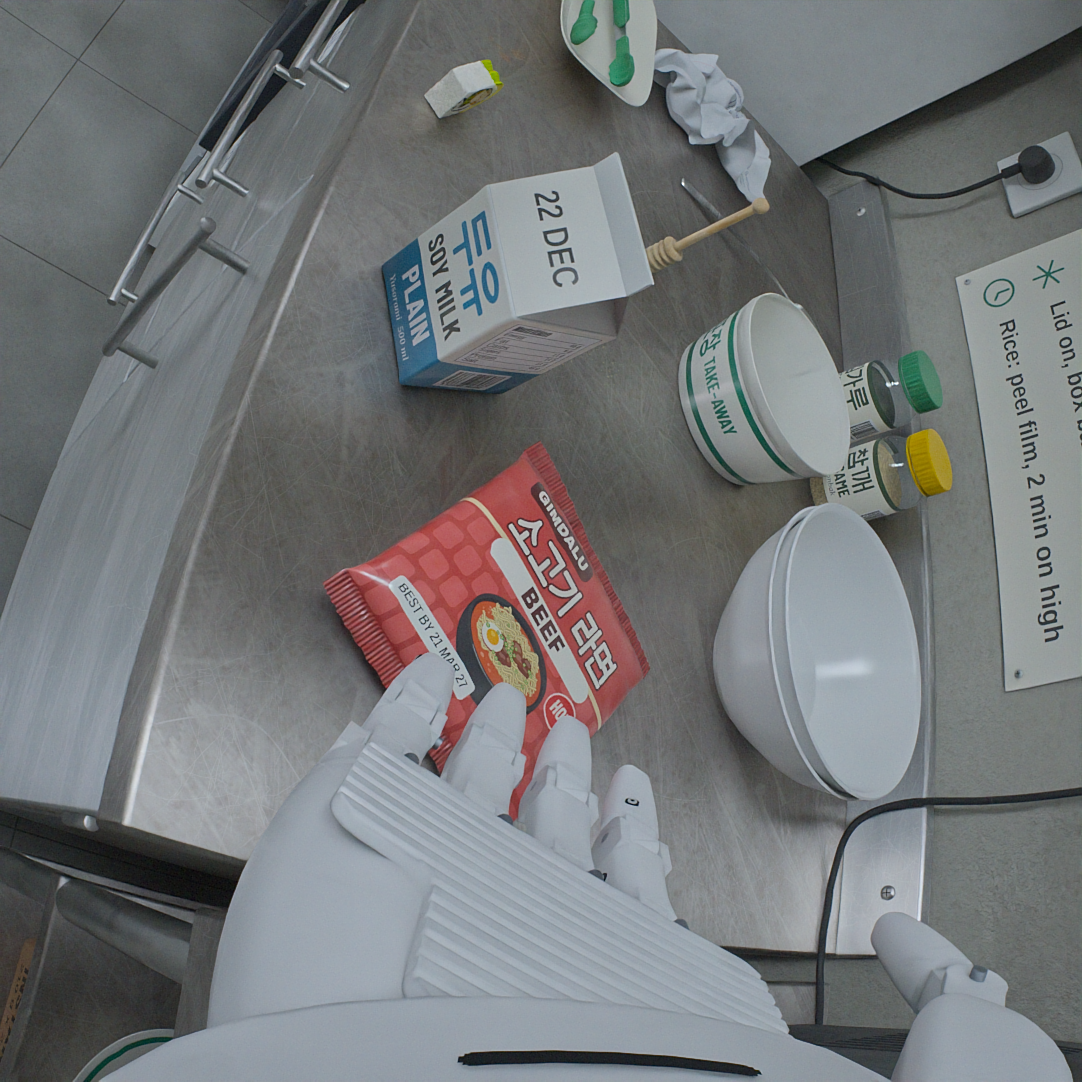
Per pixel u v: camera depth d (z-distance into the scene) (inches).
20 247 45.65
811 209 37.51
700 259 28.53
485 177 21.74
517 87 23.80
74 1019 20.89
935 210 35.28
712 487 25.50
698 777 22.00
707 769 22.33
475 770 6.85
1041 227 30.66
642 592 22.11
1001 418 29.18
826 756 23.52
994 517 28.01
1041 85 33.03
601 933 4.14
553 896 4.28
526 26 25.07
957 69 33.23
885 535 30.31
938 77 33.84
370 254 18.40
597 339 17.62
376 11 28.36
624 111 27.77
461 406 19.27
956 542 28.97
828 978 25.48
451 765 7.30
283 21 46.79
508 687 9.00
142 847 24.51
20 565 35.99
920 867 24.19
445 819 4.34
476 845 4.27
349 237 18.08
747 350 23.28
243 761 13.82
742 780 23.31
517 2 25.12
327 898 3.30
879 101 35.78
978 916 22.86
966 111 35.89
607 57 27.48
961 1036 4.22
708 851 21.62
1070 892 21.14
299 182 22.52
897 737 23.83
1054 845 22.10
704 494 25.12
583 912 4.29
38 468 44.41
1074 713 23.34
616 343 23.89
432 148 20.59
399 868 3.72
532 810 7.39
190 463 18.04
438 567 16.15
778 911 23.23
